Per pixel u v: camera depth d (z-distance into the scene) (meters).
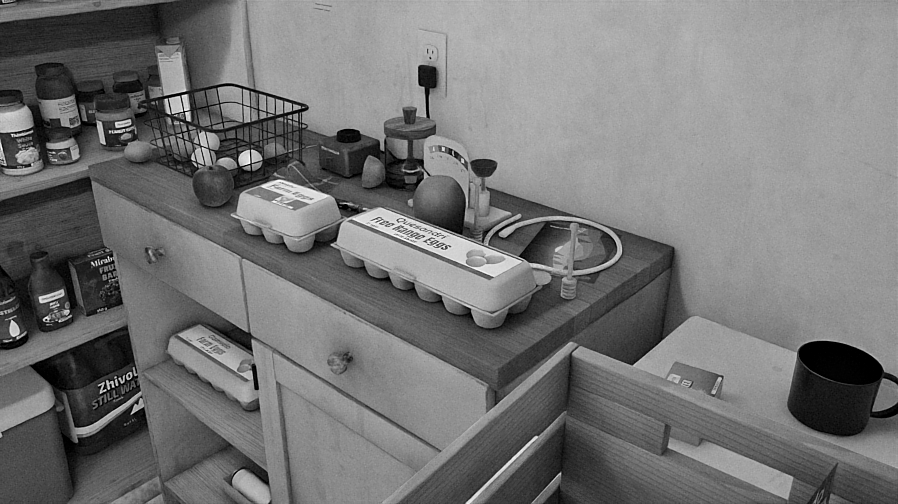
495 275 0.977
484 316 0.978
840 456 0.552
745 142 1.090
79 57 1.881
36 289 1.663
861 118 0.980
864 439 0.903
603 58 1.198
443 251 1.038
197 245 1.319
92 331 1.715
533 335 0.983
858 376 0.944
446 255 1.027
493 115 1.382
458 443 0.561
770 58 1.031
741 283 1.164
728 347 1.076
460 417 0.987
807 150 1.037
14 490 1.741
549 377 0.648
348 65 1.598
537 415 0.649
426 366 1.000
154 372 1.746
